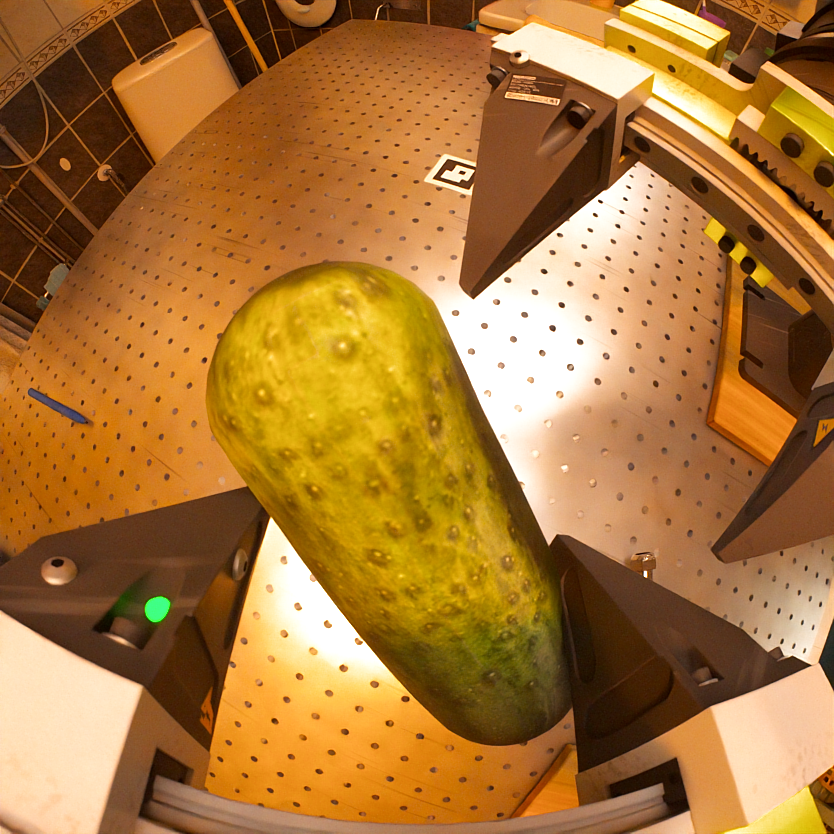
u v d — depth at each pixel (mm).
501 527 77
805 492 59
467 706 79
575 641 79
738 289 299
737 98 56
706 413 286
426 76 416
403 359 66
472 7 729
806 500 59
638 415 289
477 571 72
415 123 383
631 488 276
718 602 247
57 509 289
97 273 357
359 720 242
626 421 288
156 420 305
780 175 56
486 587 73
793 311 282
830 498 55
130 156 900
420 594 70
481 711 79
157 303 340
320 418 62
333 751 240
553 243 330
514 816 206
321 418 62
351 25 492
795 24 55
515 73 77
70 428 309
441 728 238
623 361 300
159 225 365
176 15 642
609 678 62
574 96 71
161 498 288
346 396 62
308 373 60
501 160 86
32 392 312
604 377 298
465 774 226
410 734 238
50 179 677
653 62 68
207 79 732
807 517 59
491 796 219
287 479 67
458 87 405
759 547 67
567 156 77
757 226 67
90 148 741
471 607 72
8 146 483
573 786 204
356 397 62
